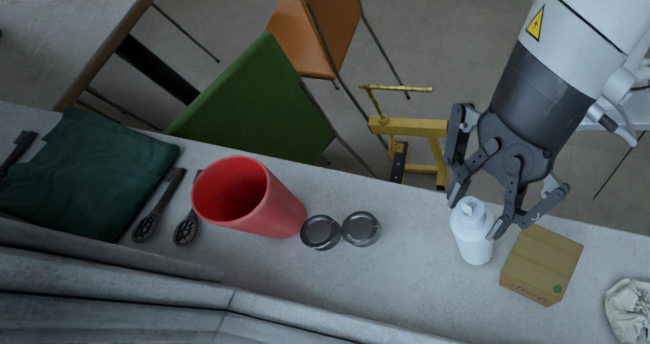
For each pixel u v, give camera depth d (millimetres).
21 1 789
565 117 188
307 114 849
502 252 426
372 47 1720
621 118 470
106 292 240
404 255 424
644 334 394
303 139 883
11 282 193
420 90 979
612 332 394
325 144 981
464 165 262
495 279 414
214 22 1774
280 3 1175
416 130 1154
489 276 416
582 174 1486
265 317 350
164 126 1564
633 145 196
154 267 297
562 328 396
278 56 686
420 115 1586
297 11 1163
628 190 1461
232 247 427
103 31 759
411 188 454
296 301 405
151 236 425
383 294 408
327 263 421
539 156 223
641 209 1432
